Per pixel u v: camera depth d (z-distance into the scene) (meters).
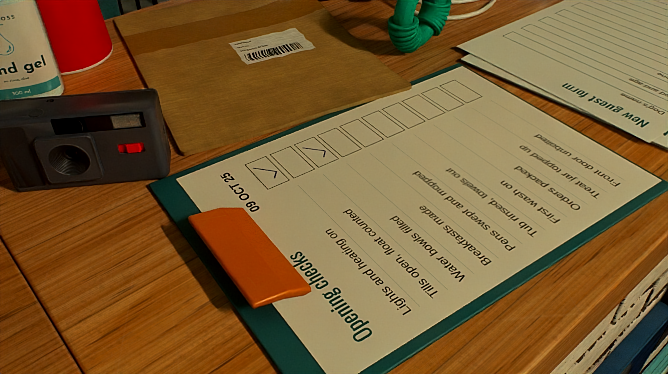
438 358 0.334
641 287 0.678
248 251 0.373
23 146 0.417
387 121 0.506
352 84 0.550
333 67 0.576
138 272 0.384
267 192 0.437
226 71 0.572
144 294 0.370
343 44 0.611
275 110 0.519
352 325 0.347
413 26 0.566
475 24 0.654
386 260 0.385
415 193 0.435
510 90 0.550
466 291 0.365
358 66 0.577
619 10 0.668
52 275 0.382
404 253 0.390
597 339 0.673
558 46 0.604
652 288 0.758
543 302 0.363
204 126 0.501
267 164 0.462
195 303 0.364
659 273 0.714
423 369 0.329
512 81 0.554
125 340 0.344
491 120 0.506
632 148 0.481
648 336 0.797
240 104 0.527
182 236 0.408
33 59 0.505
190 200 0.431
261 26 0.644
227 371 0.328
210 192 0.437
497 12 0.677
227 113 0.516
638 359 0.818
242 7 0.682
